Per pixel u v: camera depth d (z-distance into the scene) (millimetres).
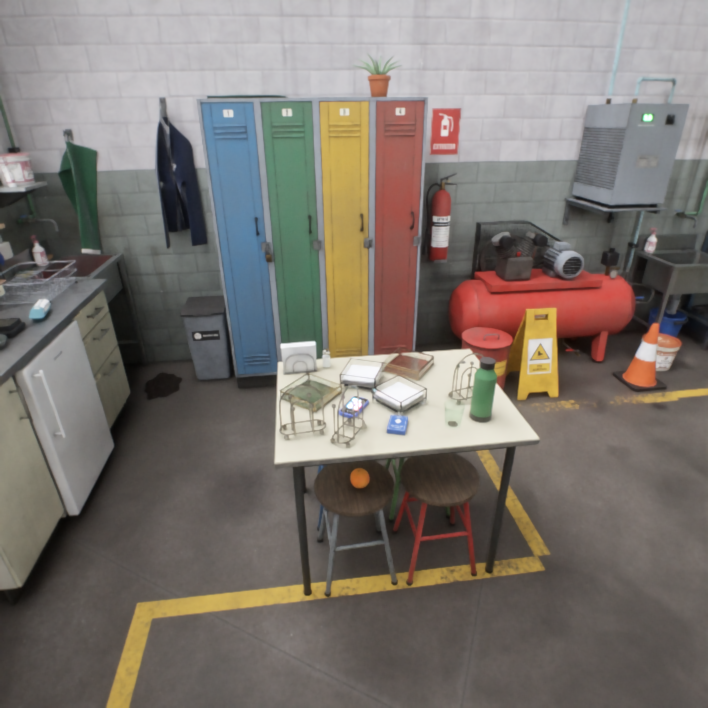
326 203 2878
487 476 2544
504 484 1775
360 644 1735
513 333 3471
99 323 2740
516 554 2087
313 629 1789
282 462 1539
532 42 3097
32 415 1988
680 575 1975
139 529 2234
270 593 1927
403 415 1770
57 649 1720
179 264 3460
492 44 3073
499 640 1742
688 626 1774
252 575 2005
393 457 1586
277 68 2982
